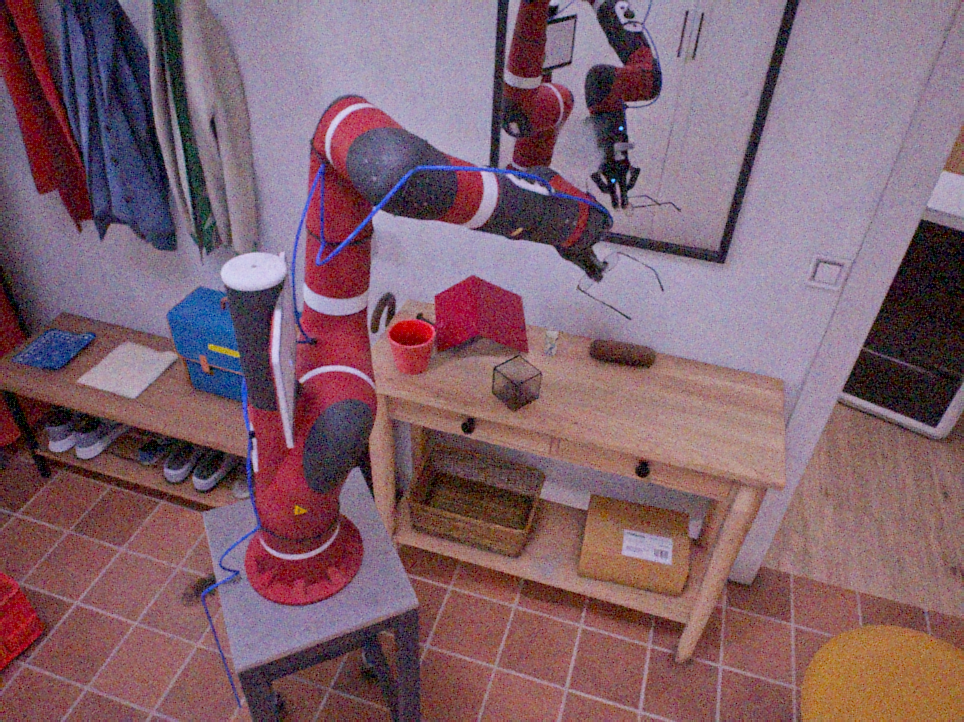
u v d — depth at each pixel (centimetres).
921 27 127.9
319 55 164.3
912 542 240.9
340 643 123.5
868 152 142.8
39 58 174.7
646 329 182.1
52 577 214.5
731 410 167.3
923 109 134.4
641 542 196.1
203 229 184.2
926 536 243.1
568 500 227.6
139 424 205.2
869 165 144.1
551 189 103.5
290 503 112.4
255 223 191.5
